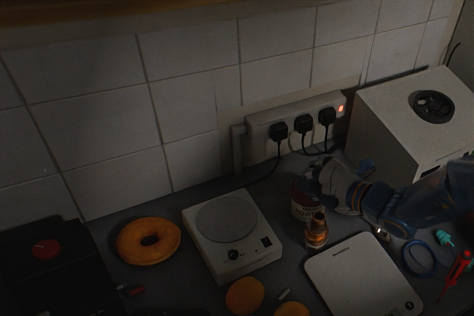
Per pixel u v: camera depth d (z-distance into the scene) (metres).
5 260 0.779
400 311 0.982
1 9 0.464
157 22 0.767
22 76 0.711
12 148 0.778
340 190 0.837
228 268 0.922
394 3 1.041
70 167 0.859
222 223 0.973
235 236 0.962
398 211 0.757
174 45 0.804
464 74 1.280
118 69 0.779
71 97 0.772
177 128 0.930
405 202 0.734
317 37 0.976
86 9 0.500
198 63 0.854
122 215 0.995
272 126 1.026
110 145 0.872
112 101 0.813
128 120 0.856
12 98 0.725
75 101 0.778
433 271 1.071
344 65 1.084
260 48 0.910
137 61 0.788
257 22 0.866
